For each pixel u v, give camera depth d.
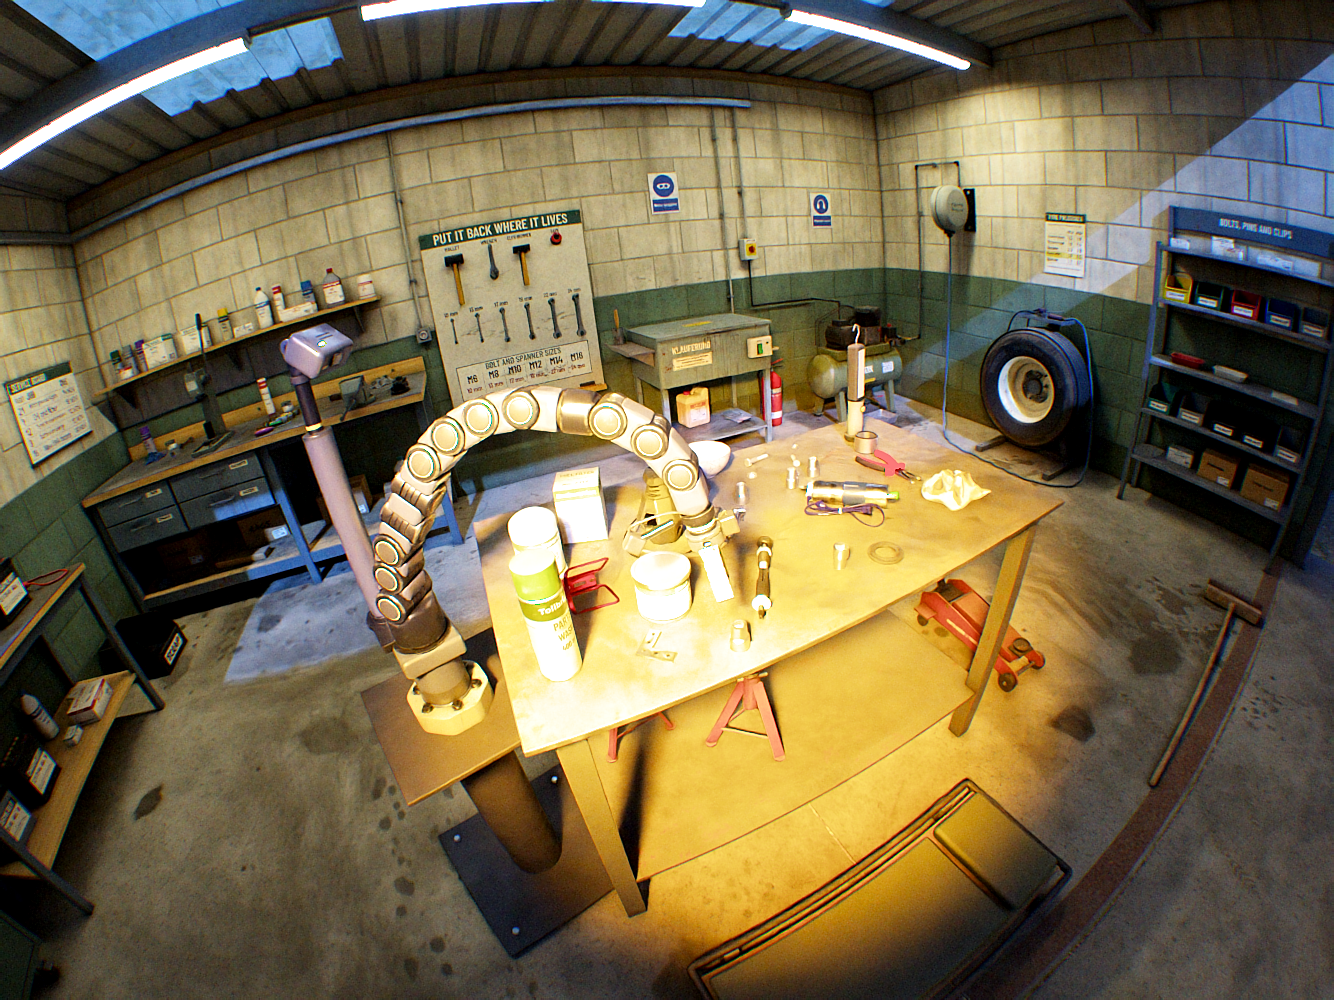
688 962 0.903
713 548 0.666
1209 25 0.958
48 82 0.790
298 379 0.691
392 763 0.794
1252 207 1.239
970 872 0.899
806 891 1.028
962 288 3.357
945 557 0.881
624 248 3.242
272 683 1.866
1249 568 1.515
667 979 0.867
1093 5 1.400
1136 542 1.954
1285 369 1.326
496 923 1.005
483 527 1.213
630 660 0.769
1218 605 1.416
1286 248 1.135
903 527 0.994
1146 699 1.208
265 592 2.550
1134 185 1.854
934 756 1.308
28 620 0.987
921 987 0.675
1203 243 1.591
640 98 2.830
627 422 0.619
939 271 3.508
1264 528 1.576
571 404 0.617
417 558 0.776
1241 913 0.465
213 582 2.347
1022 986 0.636
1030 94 2.203
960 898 0.834
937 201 2.889
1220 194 1.386
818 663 1.492
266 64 1.588
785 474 1.281
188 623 2.286
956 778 1.219
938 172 3.157
